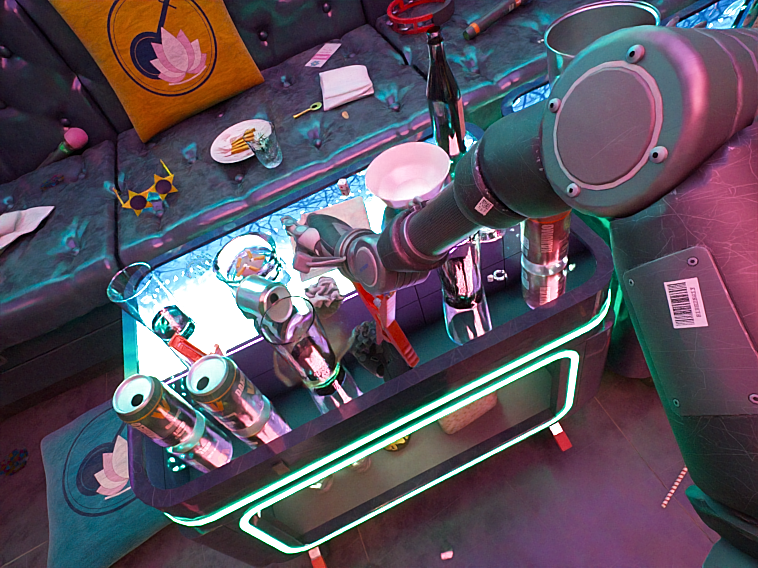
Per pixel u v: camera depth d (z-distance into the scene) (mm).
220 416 643
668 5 1240
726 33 232
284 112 1387
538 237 675
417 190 886
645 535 933
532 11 1380
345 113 1291
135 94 1402
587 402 1106
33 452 1417
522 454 1073
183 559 1122
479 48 1333
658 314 231
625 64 231
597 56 244
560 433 989
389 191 898
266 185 1198
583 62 252
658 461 1000
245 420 665
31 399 1502
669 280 224
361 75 1356
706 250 214
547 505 1001
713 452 219
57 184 1466
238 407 643
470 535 1003
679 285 221
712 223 214
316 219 646
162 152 1418
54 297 1175
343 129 1259
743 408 207
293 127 1327
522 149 301
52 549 1109
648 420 1051
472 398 749
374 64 1419
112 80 1387
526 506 1009
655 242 229
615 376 1125
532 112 304
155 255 1189
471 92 1217
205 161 1338
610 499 980
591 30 879
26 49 1415
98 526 1098
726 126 217
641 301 239
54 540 1117
